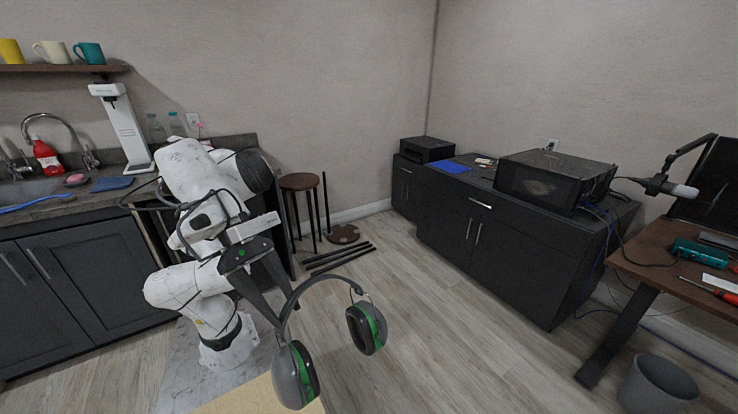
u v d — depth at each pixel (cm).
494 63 208.0
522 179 152.2
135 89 155.7
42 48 132.1
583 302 184.2
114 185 132.4
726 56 119.2
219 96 178.8
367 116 245.0
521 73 193.2
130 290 144.0
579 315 176.1
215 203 44.9
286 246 191.0
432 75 262.8
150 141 168.9
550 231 141.6
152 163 159.5
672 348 155.6
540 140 193.9
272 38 181.7
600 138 164.4
